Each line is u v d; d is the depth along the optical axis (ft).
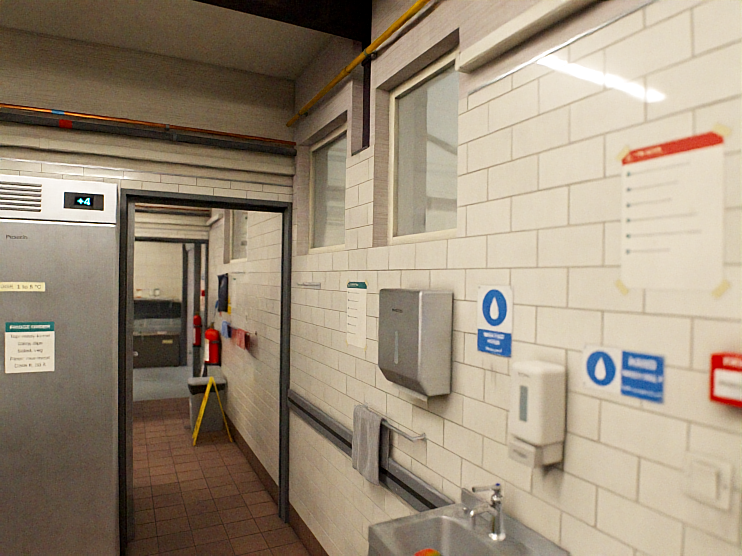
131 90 8.818
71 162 8.396
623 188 3.385
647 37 3.216
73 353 6.372
